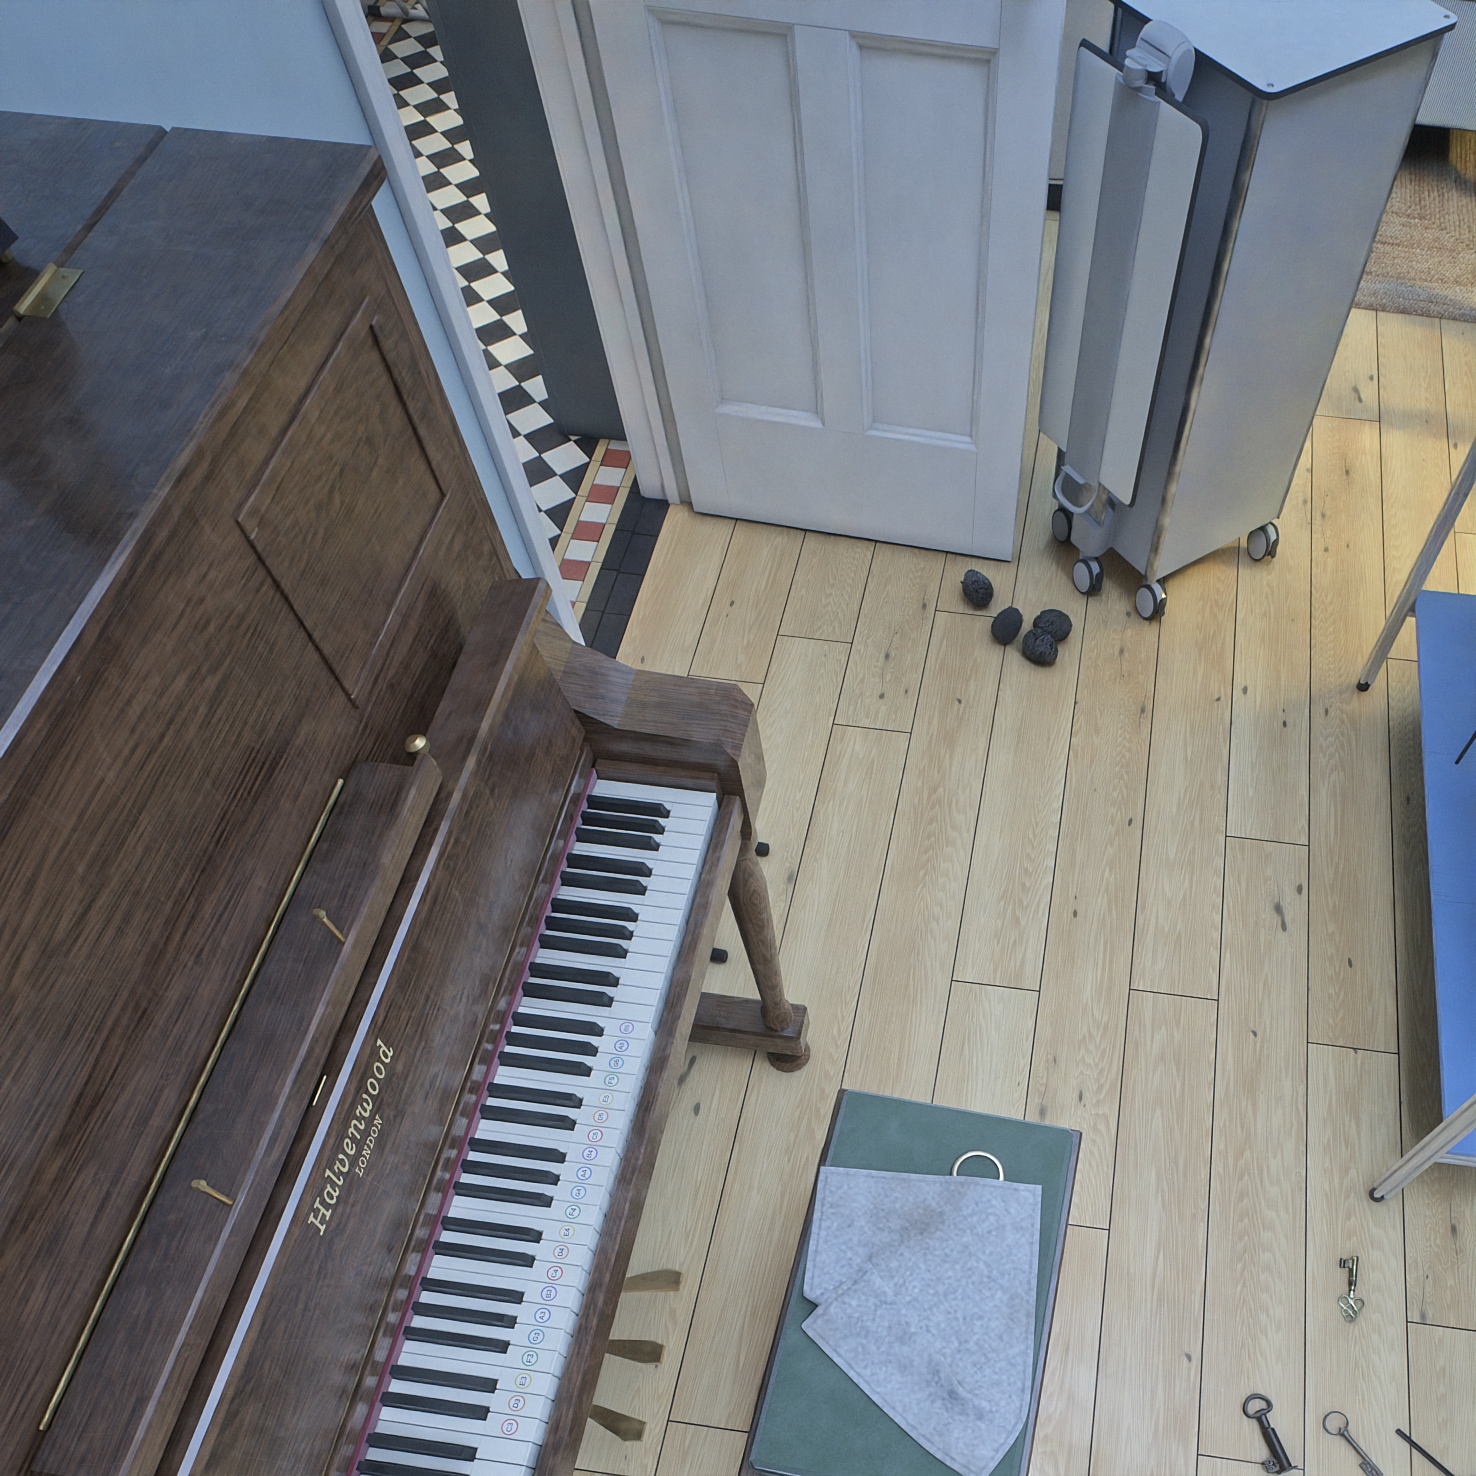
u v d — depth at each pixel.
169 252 0.703
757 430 2.230
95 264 0.697
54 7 0.842
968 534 2.347
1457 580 2.393
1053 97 1.643
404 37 3.253
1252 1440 1.650
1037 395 2.624
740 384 2.161
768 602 2.339
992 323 1.951
